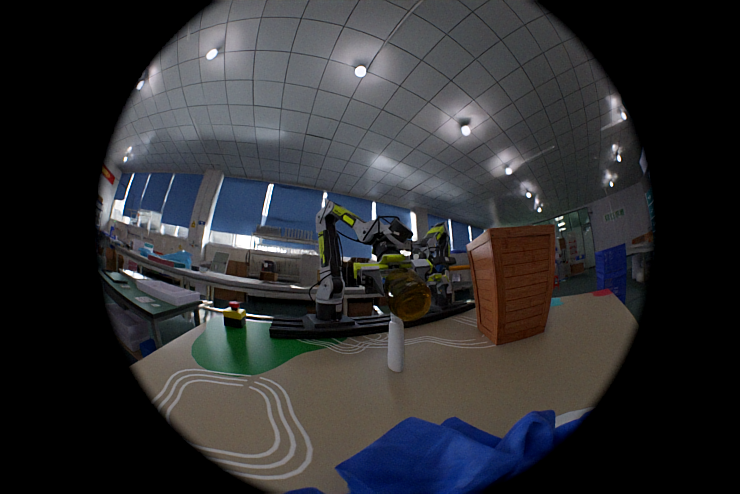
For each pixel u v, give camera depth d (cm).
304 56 146.4
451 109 246.0
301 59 150.3
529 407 7.3
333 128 307.6
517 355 23.0
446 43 123.6
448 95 217.1
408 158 405.6
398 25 106.4
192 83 92.6
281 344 36.5
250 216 428.0
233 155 331.3
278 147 341.8
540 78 108.4
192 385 7.1
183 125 165.8
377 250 46.3
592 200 397.2
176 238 284.9
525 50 76.5
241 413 8.4
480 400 14.0
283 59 141.5
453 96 217.0
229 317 38.0
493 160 368.5
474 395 15.8
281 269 448.3
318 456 6.0
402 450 5.7
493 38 86.9
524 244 34.1
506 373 18.4
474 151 350.1
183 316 112.6
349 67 177.7
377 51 151.5
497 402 12.0
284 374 22.7
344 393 20.2
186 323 108.0
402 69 180.6
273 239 443.3
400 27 110.3
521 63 104.1
